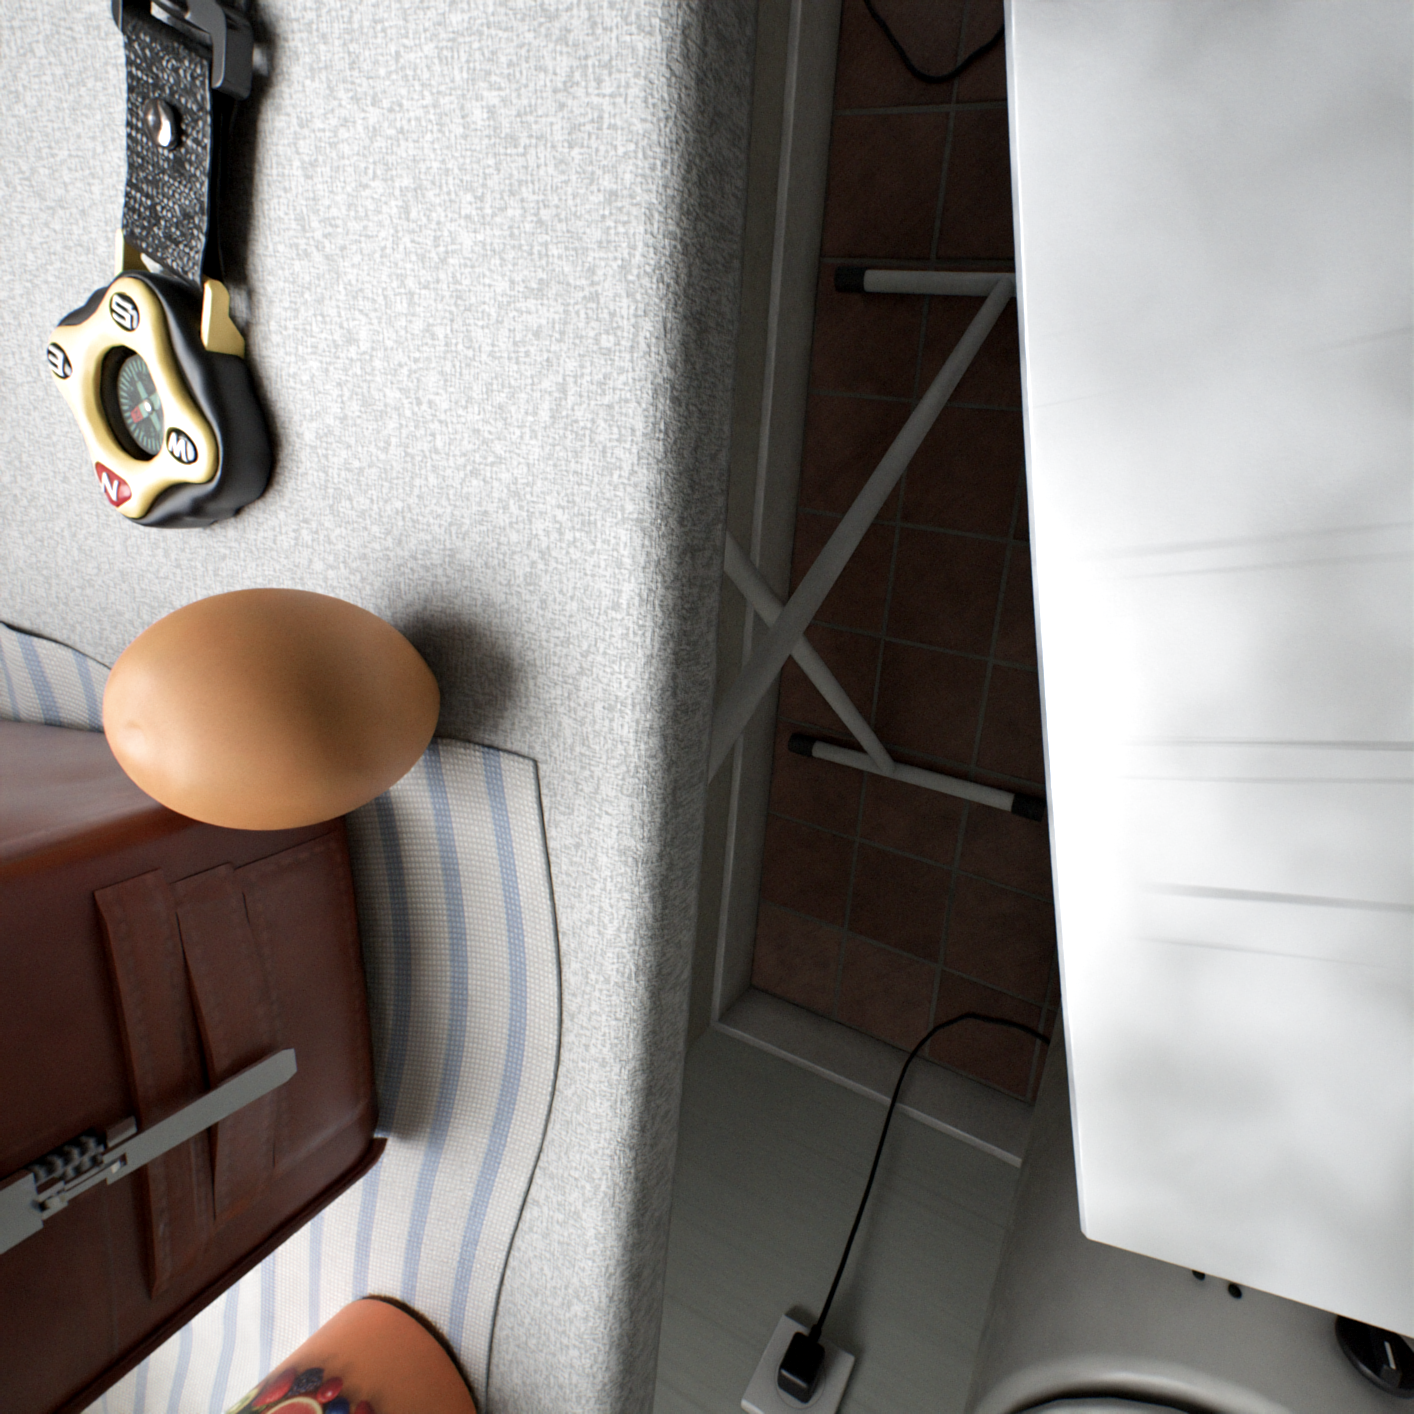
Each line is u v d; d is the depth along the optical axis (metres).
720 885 1.161
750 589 0.622
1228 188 0.124
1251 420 0.128
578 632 0.168
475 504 0.172
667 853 0.181
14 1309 0.157
